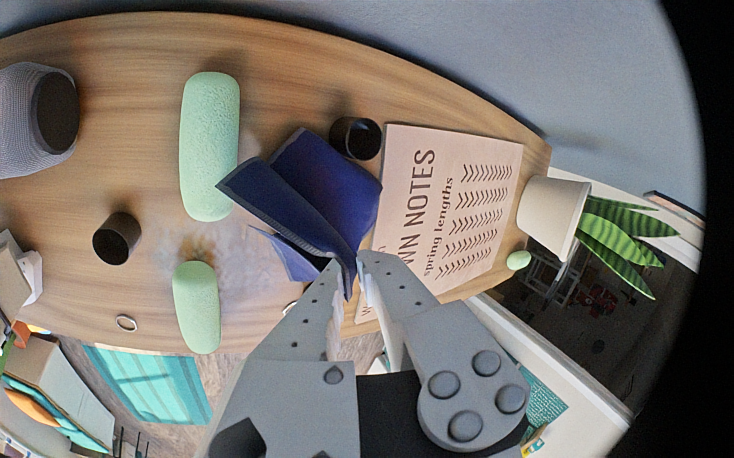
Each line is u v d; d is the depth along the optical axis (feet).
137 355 3.412
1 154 0.184
